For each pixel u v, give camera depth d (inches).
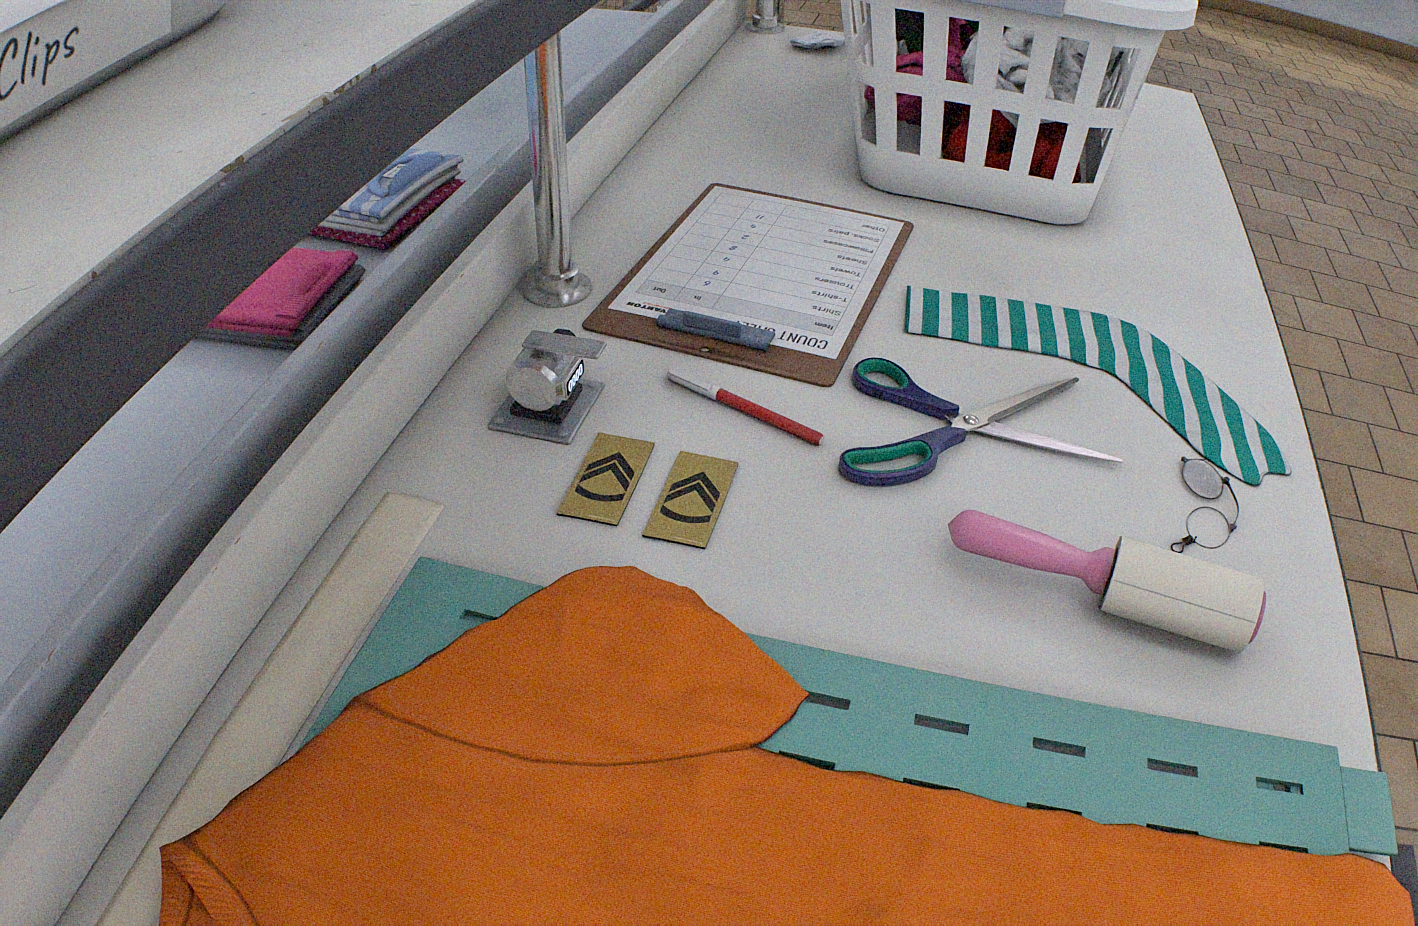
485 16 9.52
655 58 50.36
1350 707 23.94
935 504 29.85
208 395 33.58
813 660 24.39
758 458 31.31
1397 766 61.89
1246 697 24.38
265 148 6.97
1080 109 38.69
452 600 25.67
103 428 32.22
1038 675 25.13
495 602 25.65
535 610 25.26
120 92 8.11
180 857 19.56
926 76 39.95
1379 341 103.45
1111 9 34.27
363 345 33.40
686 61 53.64
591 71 48.88
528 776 21.66
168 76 8.33
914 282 39.21
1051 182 41.65
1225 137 146.68
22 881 17.97
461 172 46.40
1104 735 22.61
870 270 39.49
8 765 20.27
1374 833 20.07
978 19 37.30
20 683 20.77
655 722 22.74
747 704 23.06
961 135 44.35
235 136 7.10
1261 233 121.70
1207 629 24.83
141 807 21.64
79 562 27.51
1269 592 27.12
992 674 25.19
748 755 22.27
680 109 52.12
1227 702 24.29
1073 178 43.87
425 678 23.64
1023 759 22.20
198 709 23.89
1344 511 81.95
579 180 42.47
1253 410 33.59
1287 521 29.34
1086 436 32.31
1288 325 104.86
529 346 31.18
